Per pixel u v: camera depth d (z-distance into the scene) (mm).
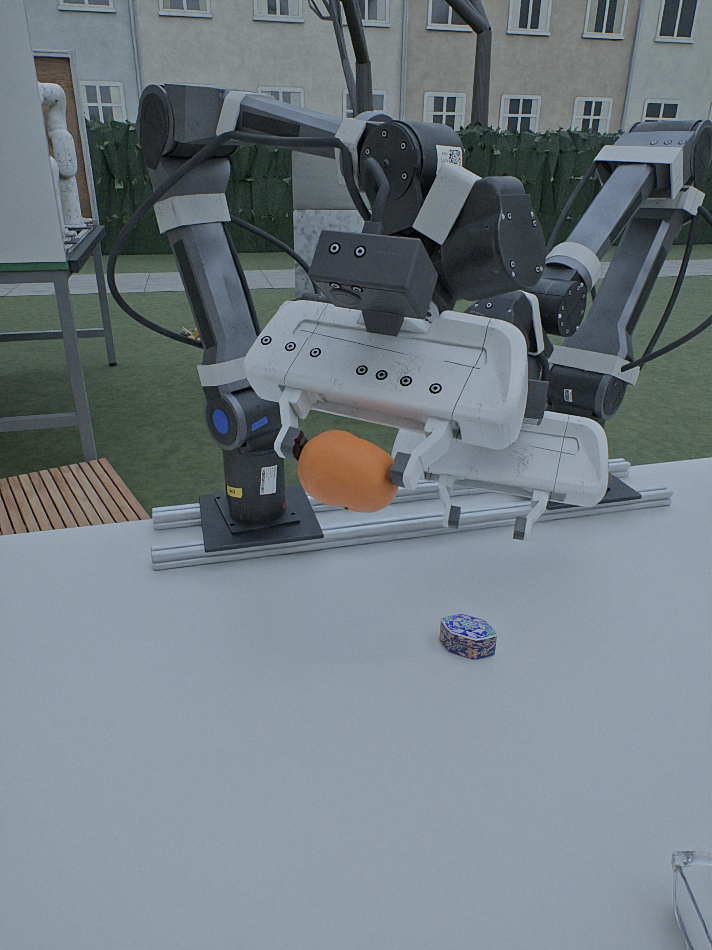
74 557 725
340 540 746
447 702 535
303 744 495
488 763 481
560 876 405
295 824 435
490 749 492
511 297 615
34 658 578
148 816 439
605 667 574
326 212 3091
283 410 461
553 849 421
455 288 465
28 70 2073
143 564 714
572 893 395
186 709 525
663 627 624
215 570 705
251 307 737
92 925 376
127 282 6671
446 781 466
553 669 571
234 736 501
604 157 745
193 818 438
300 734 503
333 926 377
